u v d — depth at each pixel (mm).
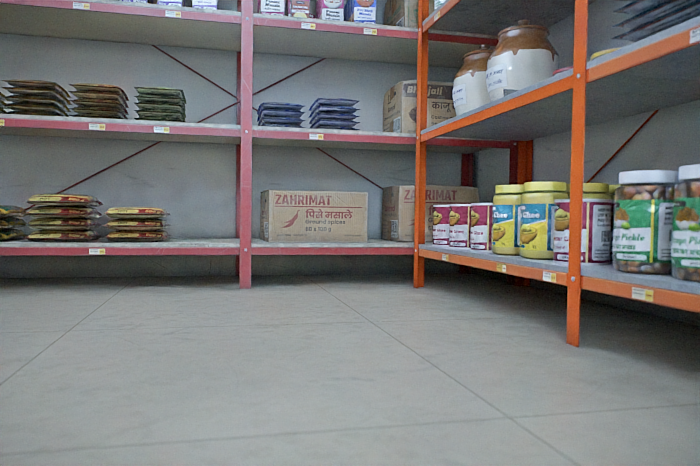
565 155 1728
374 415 654
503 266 1282
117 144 2038
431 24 1721
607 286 941
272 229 1833
